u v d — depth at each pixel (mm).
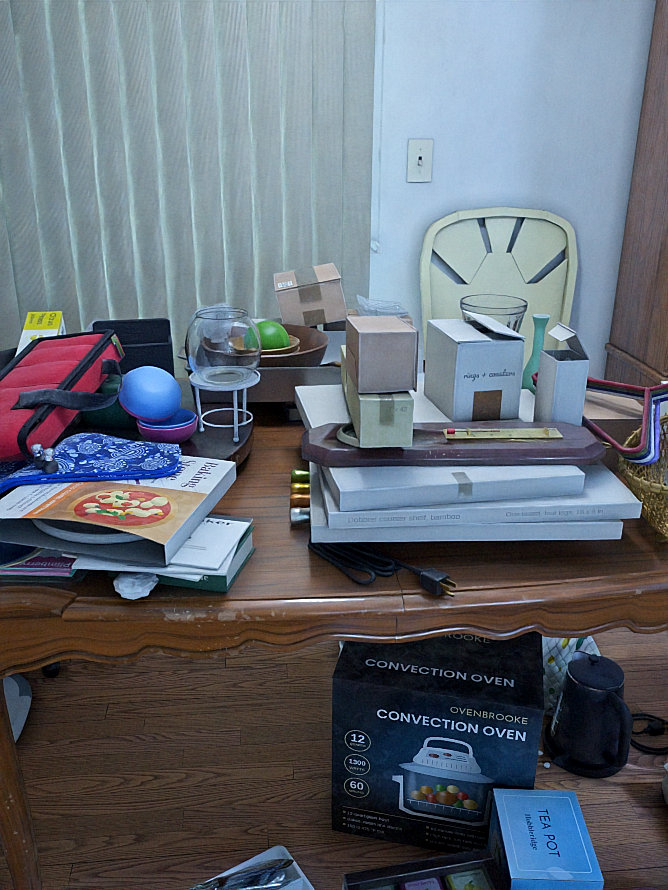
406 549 1154
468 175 2284
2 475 1227
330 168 2139
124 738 1847
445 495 1076
